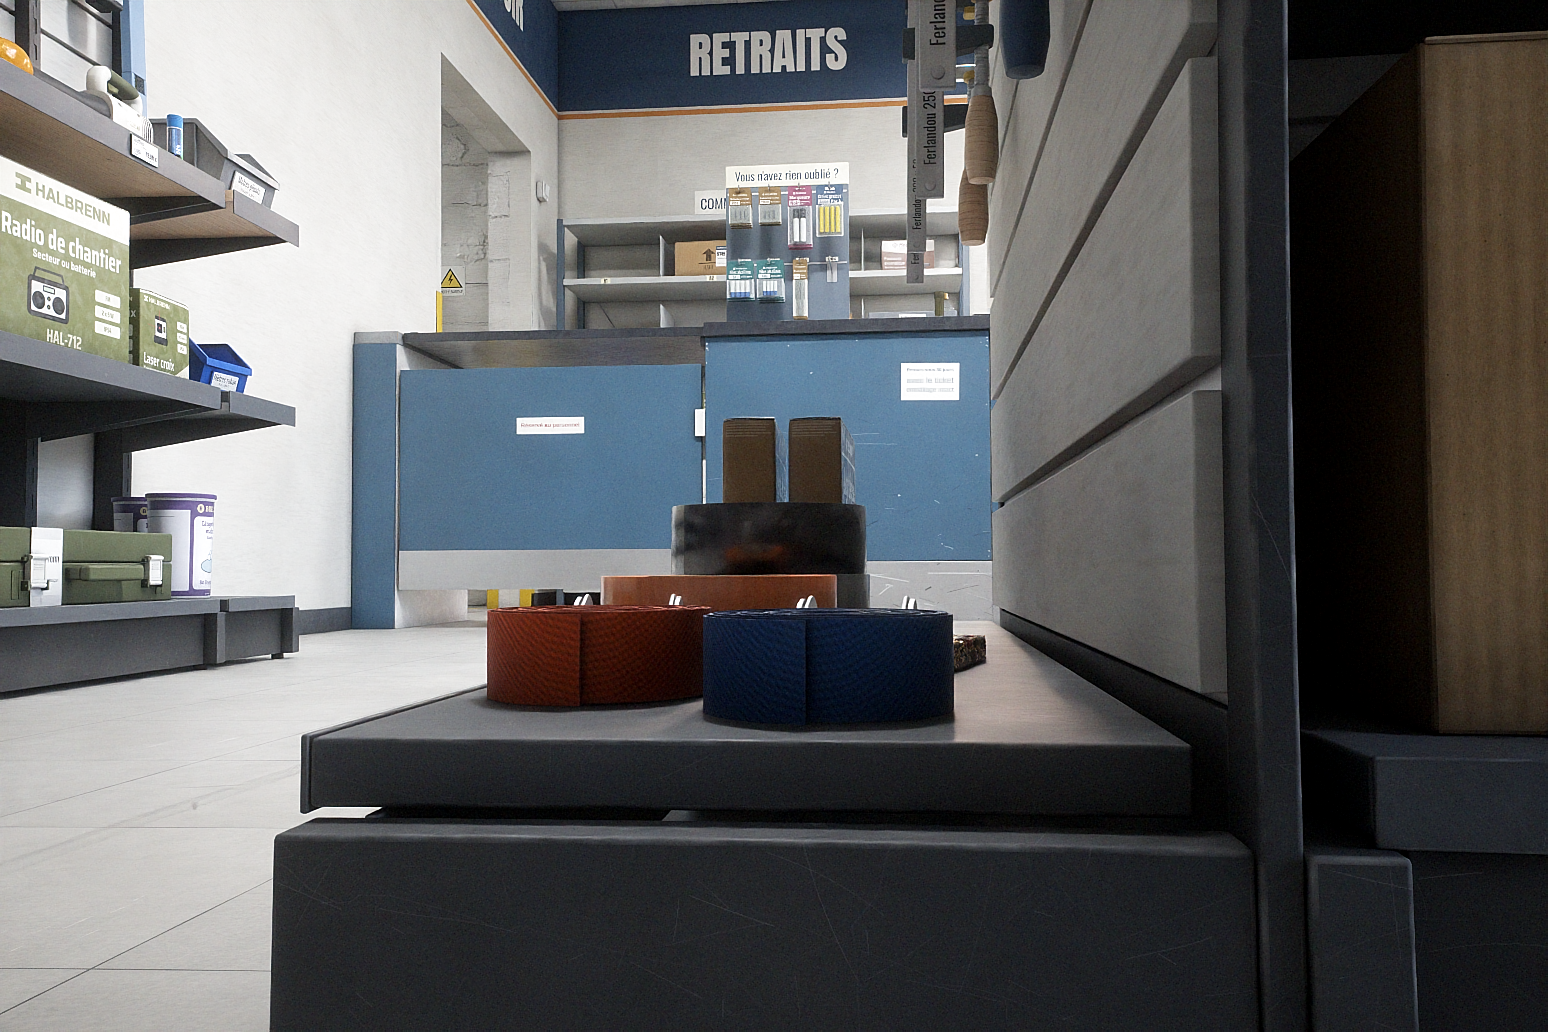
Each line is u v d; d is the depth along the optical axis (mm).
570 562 3761
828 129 6032
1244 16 344
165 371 2211
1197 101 373
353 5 3893
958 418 3647
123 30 2580
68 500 2550
